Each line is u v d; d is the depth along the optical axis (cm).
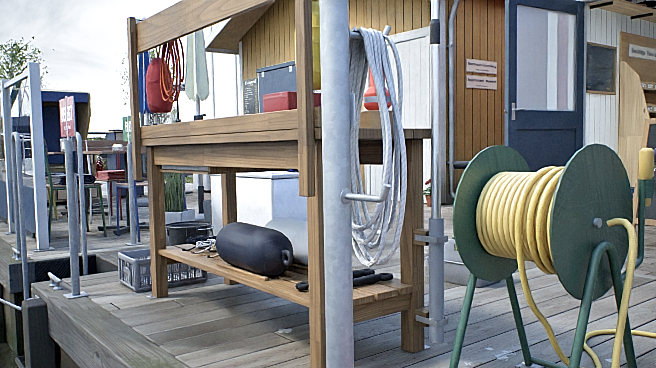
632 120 637.3
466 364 190.8
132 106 277.8
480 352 201.5
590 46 602.8
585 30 558.6
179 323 242.2
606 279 150.7
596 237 146.6
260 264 211.3
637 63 668.4
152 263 285.2
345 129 119.4
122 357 203.3
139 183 480.7
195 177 1006.2
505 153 169.5
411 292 199.9
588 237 144.2
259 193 409.6
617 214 152.8
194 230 348.1
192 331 231.0
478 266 164.1
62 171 862.3
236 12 199.7
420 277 202.2
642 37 673.1
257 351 207.5
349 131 120.7
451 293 282.5
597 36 614.4
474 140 738.6
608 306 255.0
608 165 148.7
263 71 999.8
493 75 756.4
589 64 603.0
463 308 165.7
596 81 613.3
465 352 201.8
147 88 274.9
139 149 279.7
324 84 119.1
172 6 241.7
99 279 328.5
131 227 447.5
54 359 294.7
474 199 161.7
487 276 166.8
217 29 1012.1
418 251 201.0
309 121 166.6
